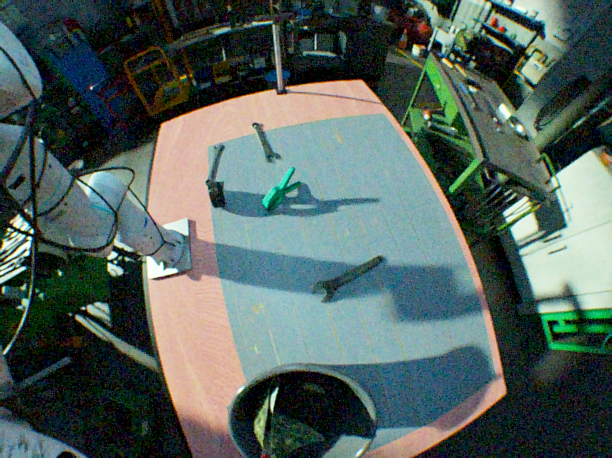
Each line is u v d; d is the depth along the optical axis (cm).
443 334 60.1
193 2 132.3
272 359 59.9
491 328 58.3
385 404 51.4
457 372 53.1
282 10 172.8
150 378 109.9
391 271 70.8
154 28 149.4
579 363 85.2
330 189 83.9
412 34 291.0
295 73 218.4
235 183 85.7
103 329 121.7
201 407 51.0
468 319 61.2
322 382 42.4
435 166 131.0
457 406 46.9
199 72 212.6
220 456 42.4
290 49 263.7
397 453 41.7
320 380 42.7
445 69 99.6
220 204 76.2
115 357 112.9
